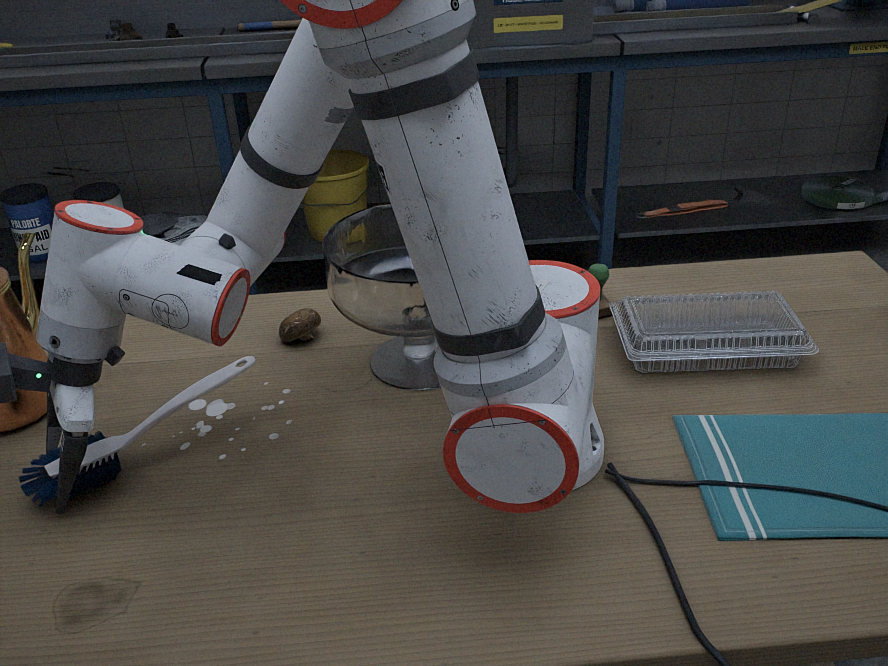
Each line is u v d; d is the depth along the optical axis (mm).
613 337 1158
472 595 791
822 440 957
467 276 649
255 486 928
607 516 871
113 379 1114
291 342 1176
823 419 989
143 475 950
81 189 2759
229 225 850
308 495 913
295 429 1011
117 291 791
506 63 2490
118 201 2758
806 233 3201
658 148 3203
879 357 1096
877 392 1033
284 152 793
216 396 1074
